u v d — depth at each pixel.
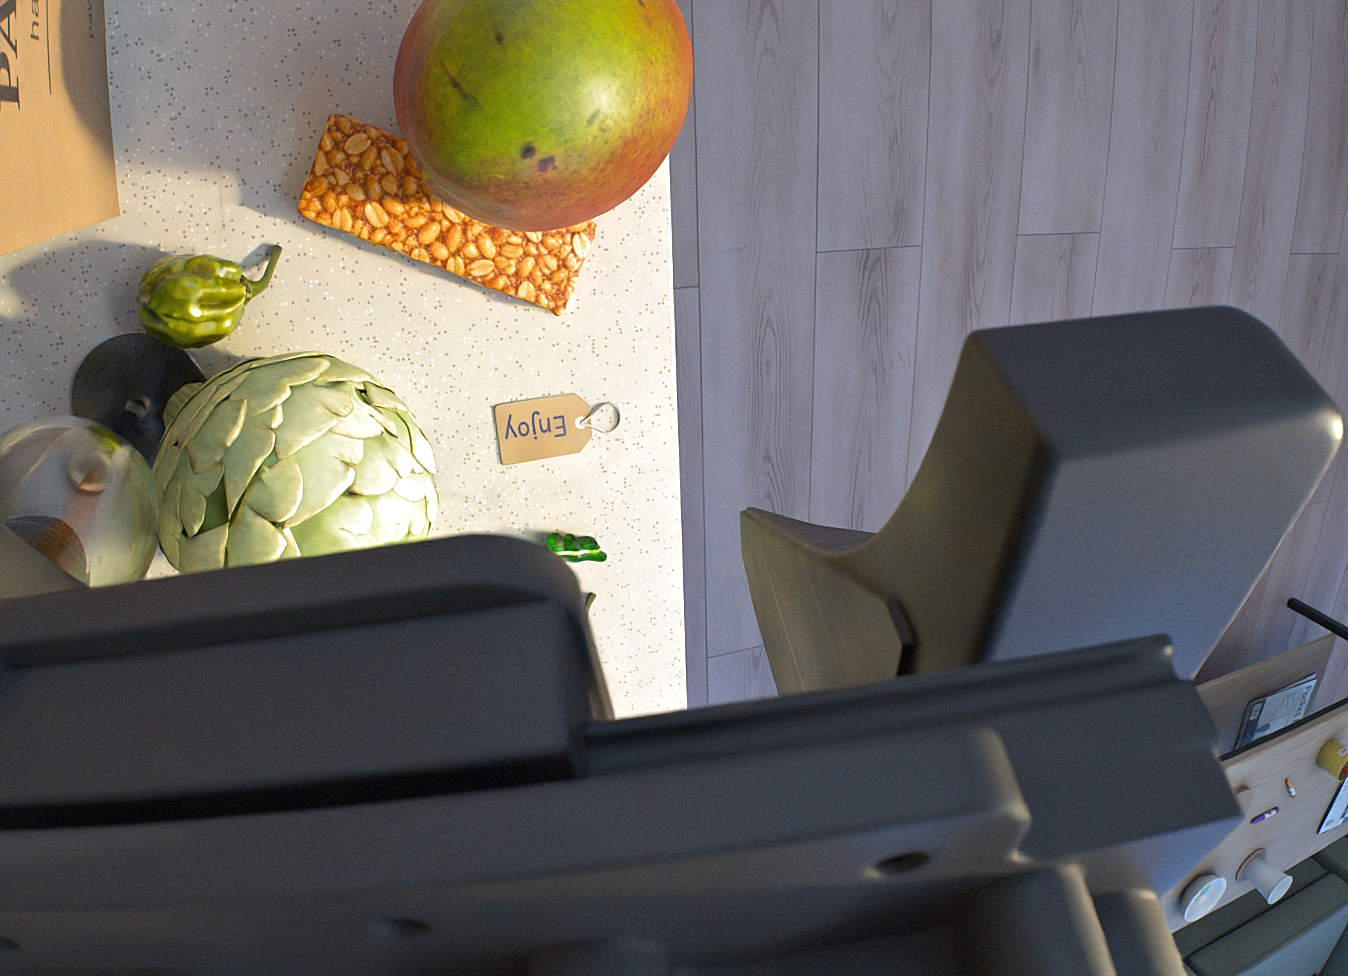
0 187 0.195
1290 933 2.197
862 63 1.253
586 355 0.408
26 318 0.320
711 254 1.298
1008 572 0.051
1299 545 2.114
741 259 1.317
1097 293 1.566
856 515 1.578
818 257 1.356
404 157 0.335
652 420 0.432
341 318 0.365
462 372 0.392
